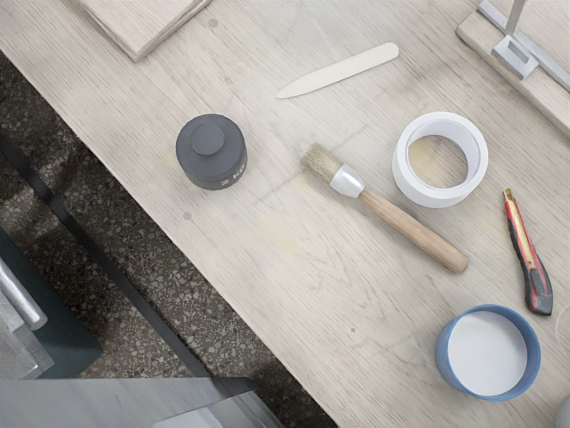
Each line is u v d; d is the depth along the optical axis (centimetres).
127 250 173.5
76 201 176.6
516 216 80.9
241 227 82.3
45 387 31.3
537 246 81.1
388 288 80.4
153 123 85.5
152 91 86.5
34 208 176.4
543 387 77.5
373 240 81.7
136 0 86.7
